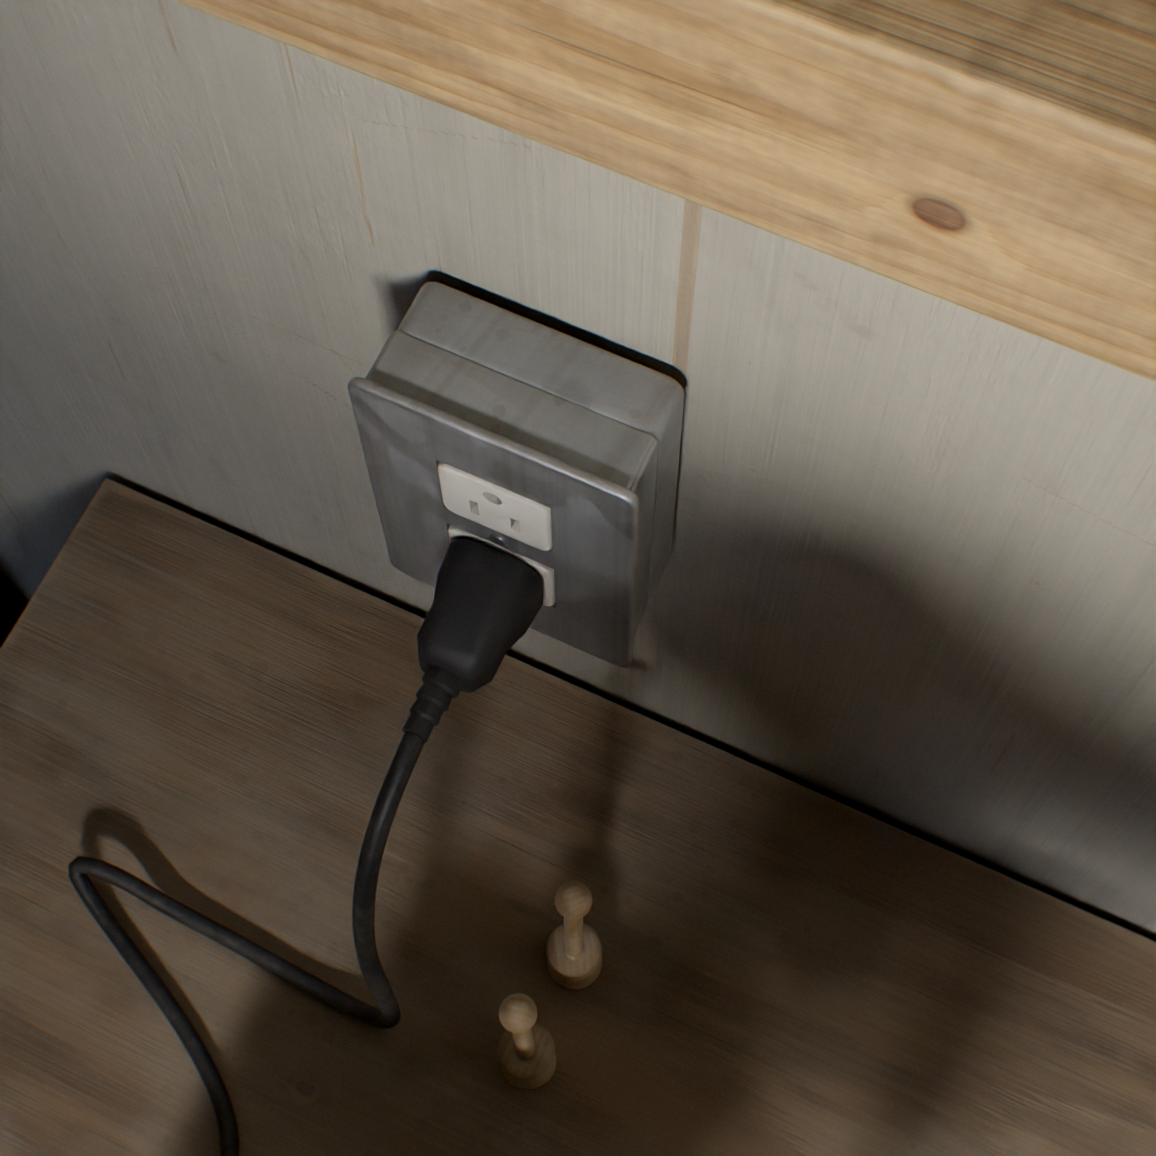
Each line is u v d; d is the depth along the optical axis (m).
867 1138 0.716
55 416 0.798
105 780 0.774
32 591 1.083
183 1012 0.734
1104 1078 0.722
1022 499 0.503
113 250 0.625
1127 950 0.740
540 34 0.355
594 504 0.516
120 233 0.611
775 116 0.345
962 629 0.588
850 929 0.745
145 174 0.567
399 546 0.613
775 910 0.749
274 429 0.699
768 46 0.329
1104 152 0.314
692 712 0.764
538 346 0.525
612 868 0.756
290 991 0.741
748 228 0.451
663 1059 0.728
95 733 0.781
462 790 0.769
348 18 0.378
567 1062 0.729
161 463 0.789
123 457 0.805
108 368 0.721
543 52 0.359
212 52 0.490
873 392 0.490
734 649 0.685
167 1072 0.730
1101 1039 0.728
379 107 0.477
